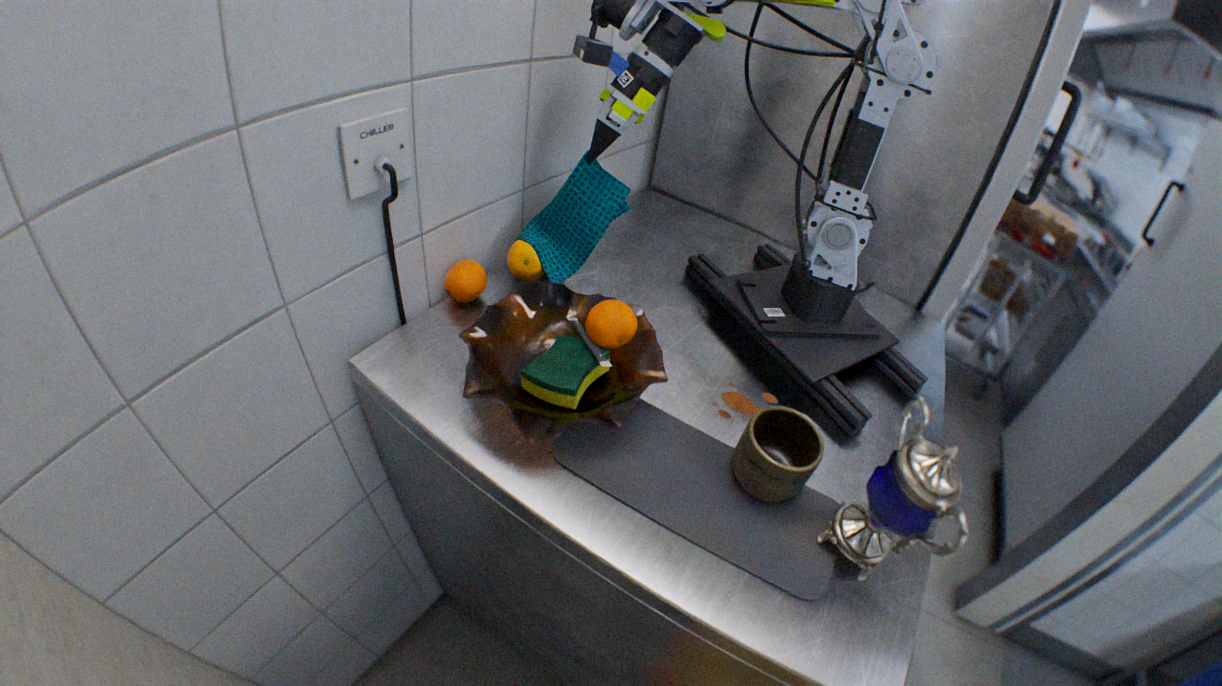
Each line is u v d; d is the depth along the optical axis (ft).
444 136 1.740
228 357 1.303
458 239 2.108
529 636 2.546
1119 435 2.922
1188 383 2.183
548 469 1.525
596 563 1.340
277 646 1.984
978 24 1.740
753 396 1.918
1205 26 1.863
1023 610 3.377
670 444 1.666
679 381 1.926
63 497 0.817
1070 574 2.912
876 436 1.829
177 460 1.216
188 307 1.107
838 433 1.818
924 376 2.025
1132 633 2.617
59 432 0.786
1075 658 3.150
